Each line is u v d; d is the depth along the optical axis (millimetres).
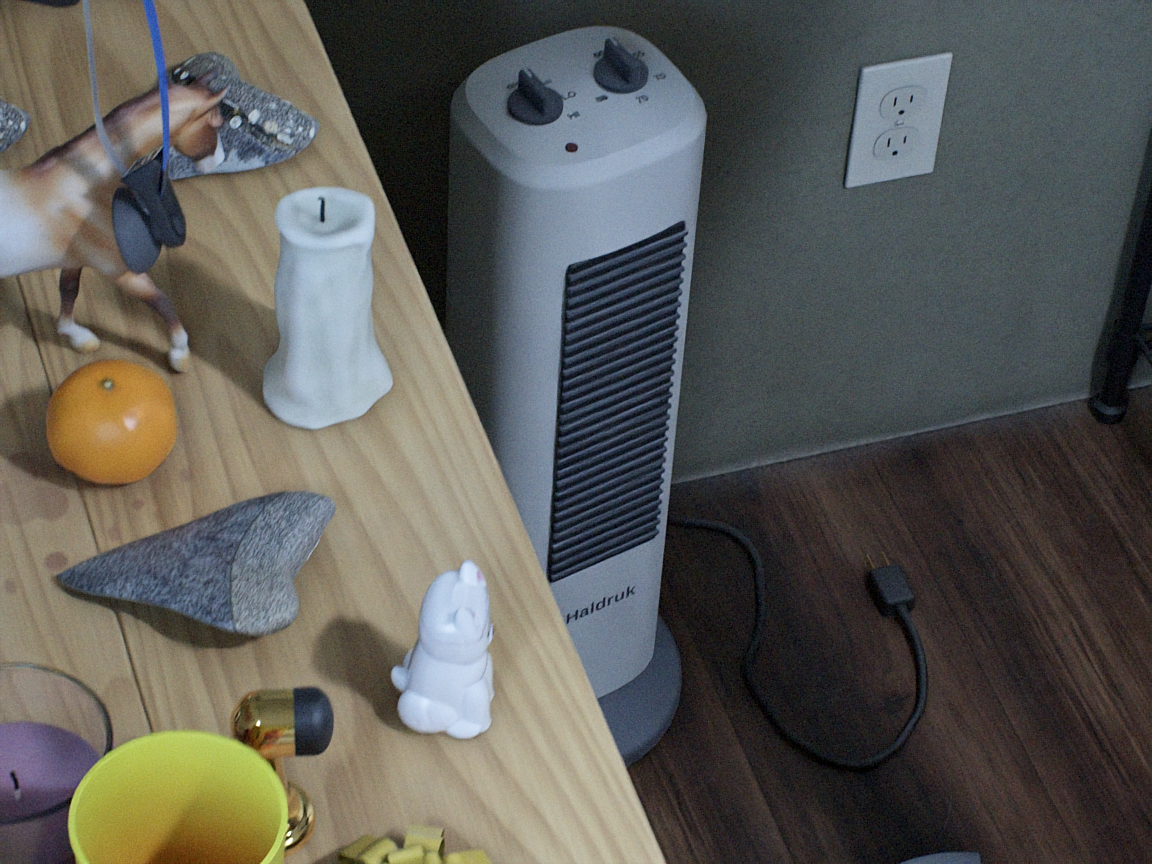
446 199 2210
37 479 1459
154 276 1555
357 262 1429
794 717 2351
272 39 1684
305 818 1323
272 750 1273
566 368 2015
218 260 1565
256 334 1530
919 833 2282
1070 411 2584
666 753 2323
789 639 2404
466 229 1987
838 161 2304
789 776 2313
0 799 1267
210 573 1393
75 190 1416
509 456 2082
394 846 1289
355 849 1300
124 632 1399
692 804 2292
